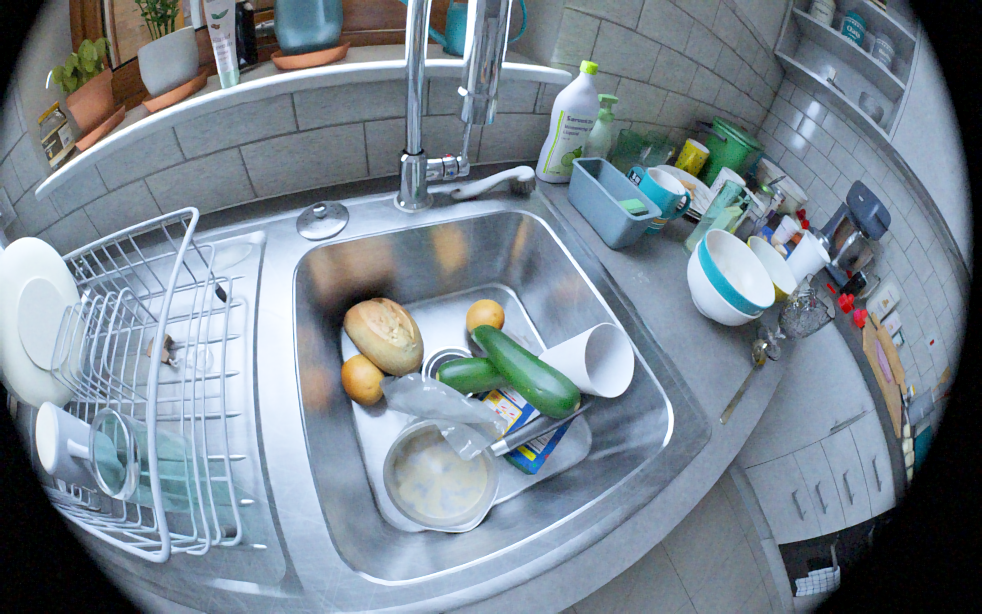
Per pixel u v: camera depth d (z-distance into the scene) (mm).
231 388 208
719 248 370
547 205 471
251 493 145
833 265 500
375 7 418
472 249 476
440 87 403
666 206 413
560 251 414
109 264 233
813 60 515
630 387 309
